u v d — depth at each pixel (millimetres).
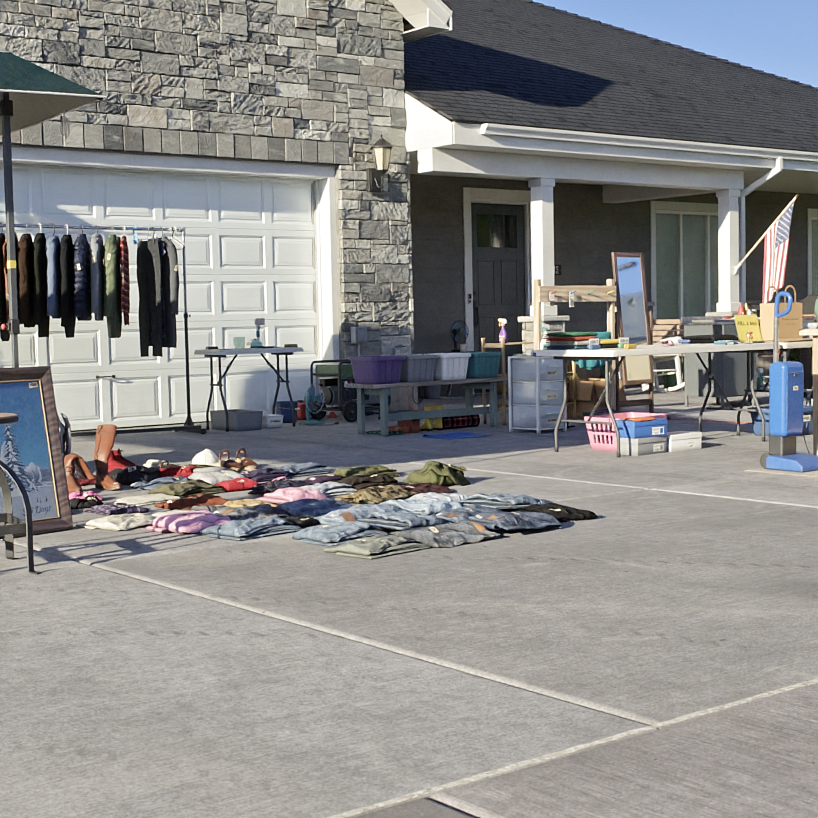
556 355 9890
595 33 22278
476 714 3476
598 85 18168
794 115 20105
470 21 20109
